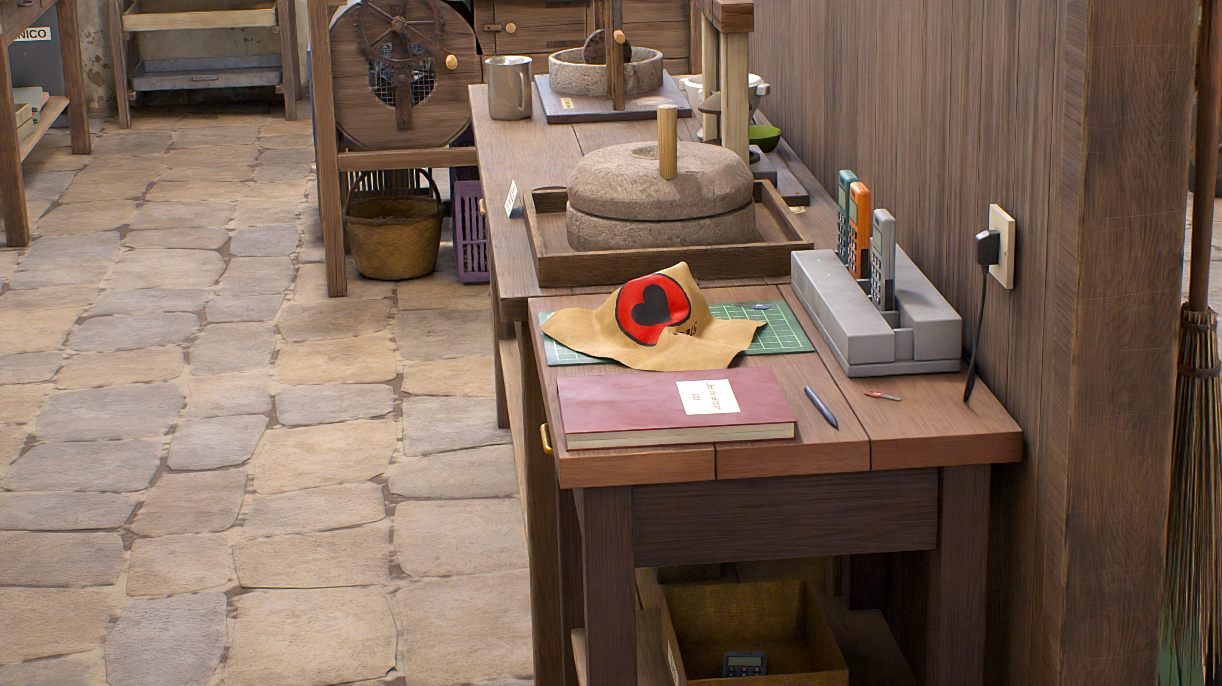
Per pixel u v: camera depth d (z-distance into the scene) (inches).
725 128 139.24
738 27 136.43
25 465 186.39
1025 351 97.97
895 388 104.26
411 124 231.07
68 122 329.10
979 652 102.72
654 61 176.03
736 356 109.82
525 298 121.71
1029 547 99.10
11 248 259.24
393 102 230.44
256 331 223.18
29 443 192.29
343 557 164.90
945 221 111.98
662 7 230.08
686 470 97.06
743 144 139.69
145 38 343.09
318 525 171.43
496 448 187.35
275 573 162.27
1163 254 89.40
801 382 105.53
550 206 138.02
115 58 324.15
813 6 146.55
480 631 151.43
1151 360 90.86
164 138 319.77
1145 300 89.97
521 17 228.92
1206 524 97.48
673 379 103.62
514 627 151.90
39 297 237.88
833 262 117.97
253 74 327.99
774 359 109.17
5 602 158.63
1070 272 90.07
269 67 343.84
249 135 320.02
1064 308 91.22
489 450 186.86
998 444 98.09
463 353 214.04
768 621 121.13
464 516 172.37
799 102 154.16
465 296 233.53
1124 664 95.38
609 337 112.08
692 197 124.88
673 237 125.23
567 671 125.01
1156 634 95.05
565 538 122.34
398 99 230.08
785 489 99.95
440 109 231.32
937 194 113.43
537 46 230.06
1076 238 88.96
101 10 341.04
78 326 227.18
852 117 135.12
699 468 97.09
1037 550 97.77
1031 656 99.79
